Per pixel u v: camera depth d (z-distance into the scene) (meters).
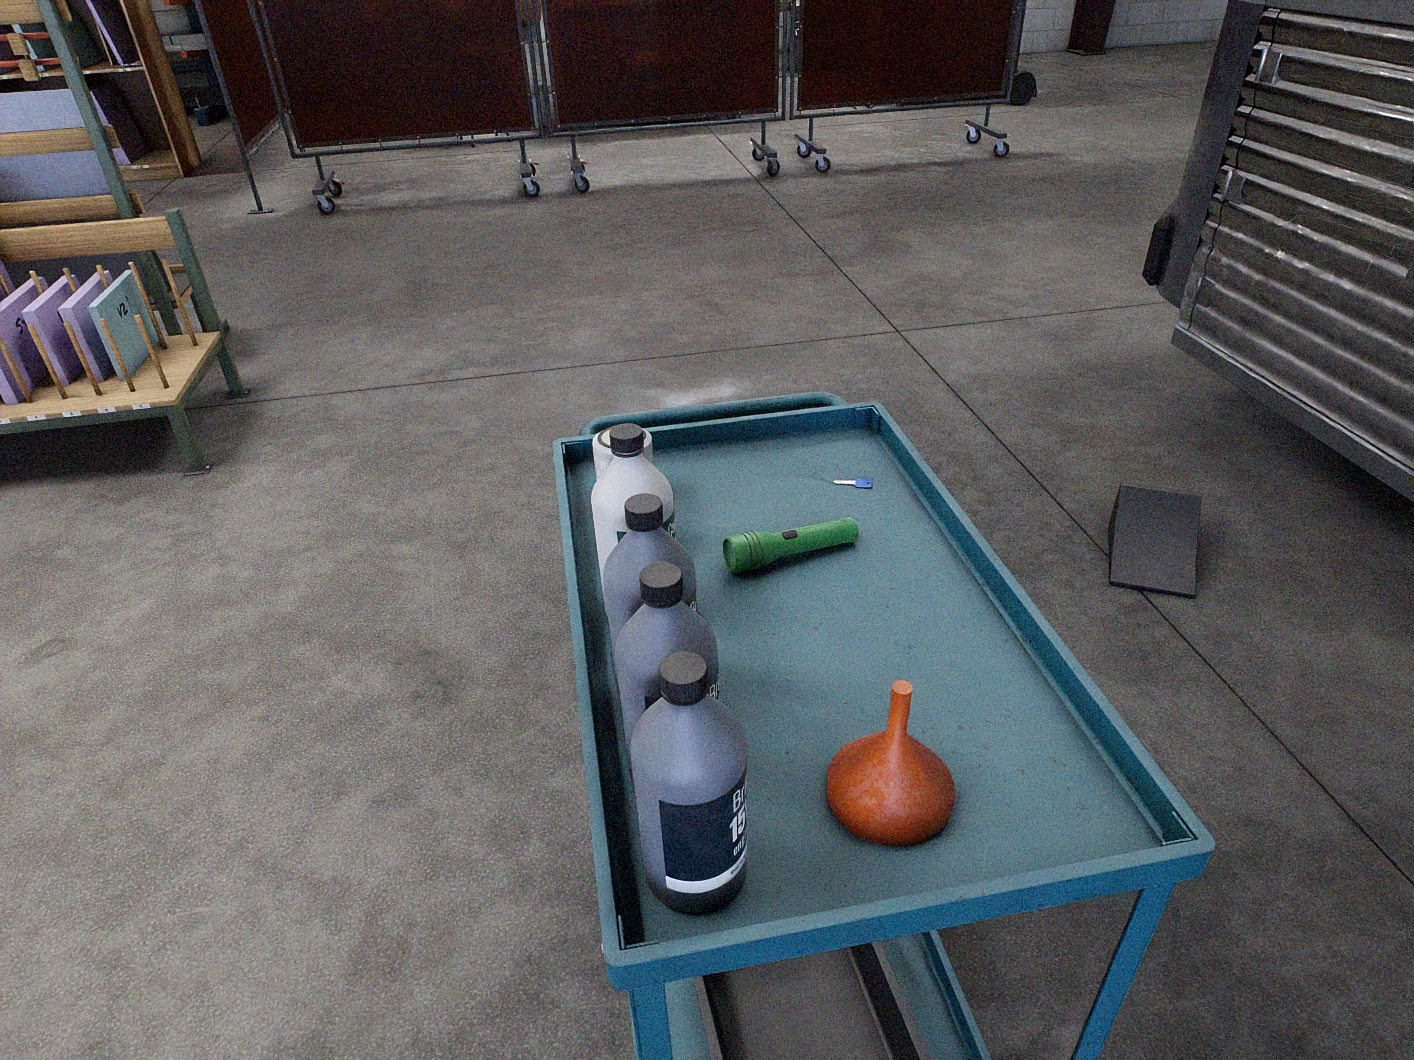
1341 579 2.302
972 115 7.038
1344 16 2.075
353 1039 1.453
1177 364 3.343
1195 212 2.630
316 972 1.547
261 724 2.024
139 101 6.384
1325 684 2.009
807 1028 1.314
